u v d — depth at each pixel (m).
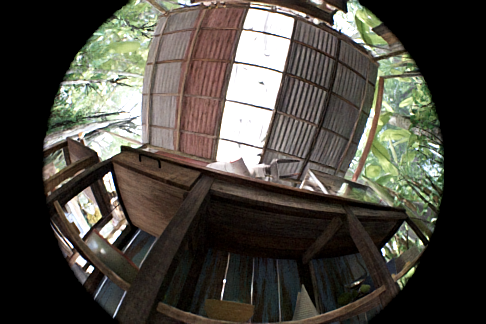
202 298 0.390
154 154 0.495
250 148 2.034
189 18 1.045
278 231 0.588
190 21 1.091
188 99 1.764
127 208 0.491
